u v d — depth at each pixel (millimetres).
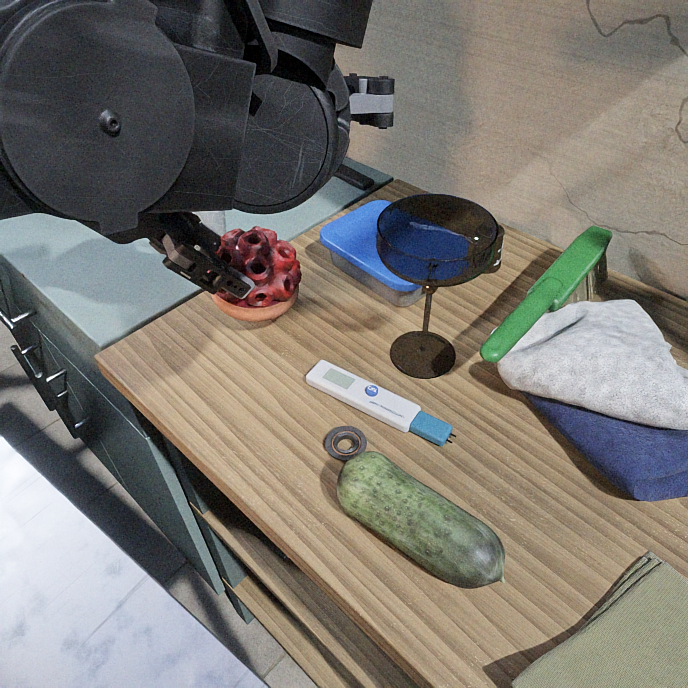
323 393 561
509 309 646
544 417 535
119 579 409
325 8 169
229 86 159
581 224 707
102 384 754
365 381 553
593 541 447
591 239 639
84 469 1434
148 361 597
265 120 191
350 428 521
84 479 1413
